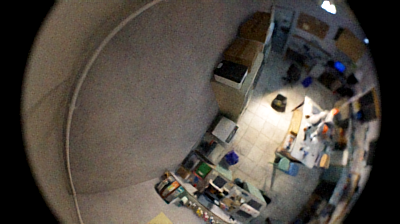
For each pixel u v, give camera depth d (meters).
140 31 0.252
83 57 0.110
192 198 0.895
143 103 0.475
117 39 0.197
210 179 1.370
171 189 0.872
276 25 2.410
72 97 0.121
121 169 0.483
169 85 0.574
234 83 0.730
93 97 0.216
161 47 0.384
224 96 1.064
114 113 0.339
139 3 0.154
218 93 1.105
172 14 0.297
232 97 0.938
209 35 0.581
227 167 1.968
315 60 1.136
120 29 0.181
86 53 0.113
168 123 0.761
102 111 0.276
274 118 1.949
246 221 0.722
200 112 1.166
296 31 1.208
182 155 1.466
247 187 1.300
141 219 0.343
